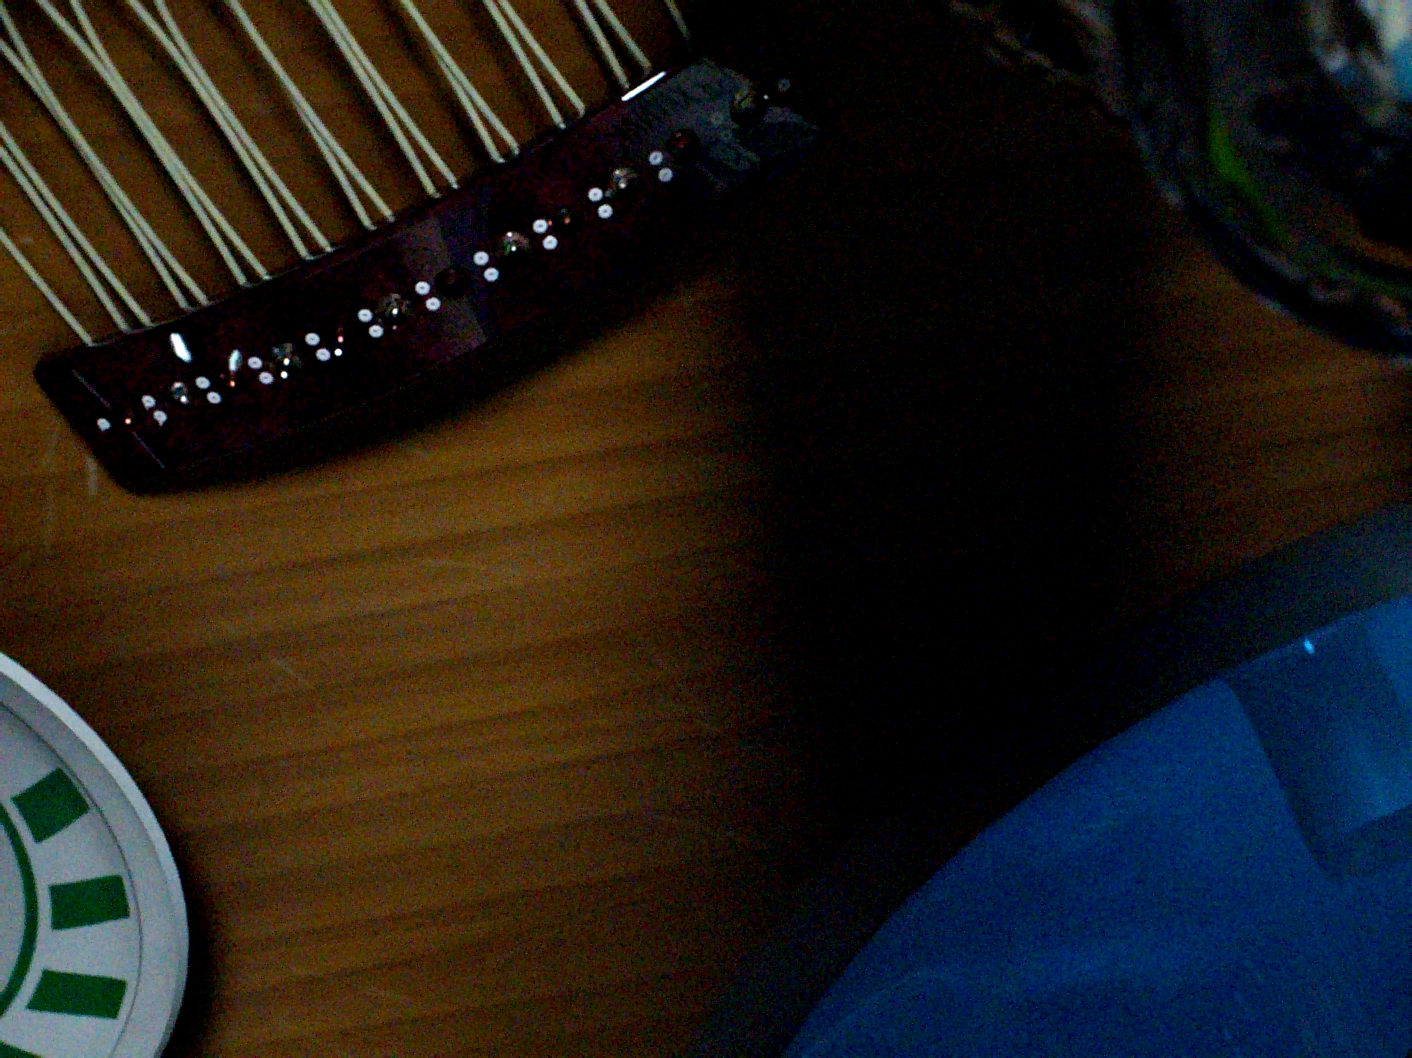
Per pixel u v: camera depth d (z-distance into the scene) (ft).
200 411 0.766
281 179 0.746
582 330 0.791
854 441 0.829
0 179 0.736
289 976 0.958
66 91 0.721
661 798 0.920
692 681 0.887
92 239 0.752
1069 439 0.838
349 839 0.917
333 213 0.755
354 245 0.725
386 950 0.955
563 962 0.969
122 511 0.815
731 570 0.857
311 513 0.824
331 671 0.866
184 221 0.752
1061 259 0.793
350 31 0.719
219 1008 0.965
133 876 0.846
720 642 0.877
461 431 0.810
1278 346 0.823
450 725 0.887
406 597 0.850
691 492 0.835
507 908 0.947
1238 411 0.838
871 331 0.803
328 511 0.824
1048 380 0.822
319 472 0.814
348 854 0.921
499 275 0.736
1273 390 0.834
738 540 0.850
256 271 0.741
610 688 0.885
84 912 0.870
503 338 0.750
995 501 0.851
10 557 0.822
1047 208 0.781
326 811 0.907
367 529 0.830
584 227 0.733
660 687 0.887
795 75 0.734
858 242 0.781
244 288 0.736
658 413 0.814
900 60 0.744
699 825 0.931
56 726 0.801
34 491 0.806
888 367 0.812
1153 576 0.879
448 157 0.748
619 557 0.849
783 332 0.799
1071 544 0.866
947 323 0.804
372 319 0.740
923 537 0.857
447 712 0.883
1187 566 0.878
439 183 0.753
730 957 0.977
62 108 0.707
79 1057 0.906
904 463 0.837
